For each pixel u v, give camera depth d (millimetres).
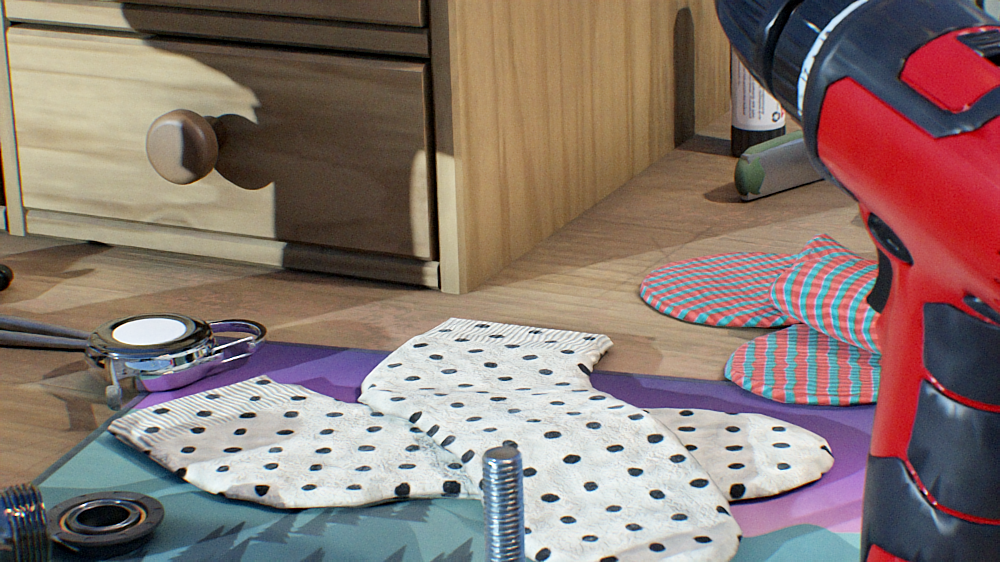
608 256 1012
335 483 779
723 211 1065
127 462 815
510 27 981
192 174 974
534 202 1022
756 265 981
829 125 620
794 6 650
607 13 1069
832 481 782
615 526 739
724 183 1105
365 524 763
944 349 610
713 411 826
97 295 986
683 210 1069
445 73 944
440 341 898
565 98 1039
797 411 839
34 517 725
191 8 990
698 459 788
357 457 798
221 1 976
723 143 1167
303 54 969
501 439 784
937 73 595
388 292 978
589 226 1051
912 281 614
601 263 1004
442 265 972
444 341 898
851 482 781
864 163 610
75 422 858
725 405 846
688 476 763
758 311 930
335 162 976
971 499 617
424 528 758
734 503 769
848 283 892
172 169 977
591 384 869
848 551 733
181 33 994
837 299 888
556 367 869
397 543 749
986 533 620
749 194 1073
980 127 578
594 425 792
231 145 996
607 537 732
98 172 1030
